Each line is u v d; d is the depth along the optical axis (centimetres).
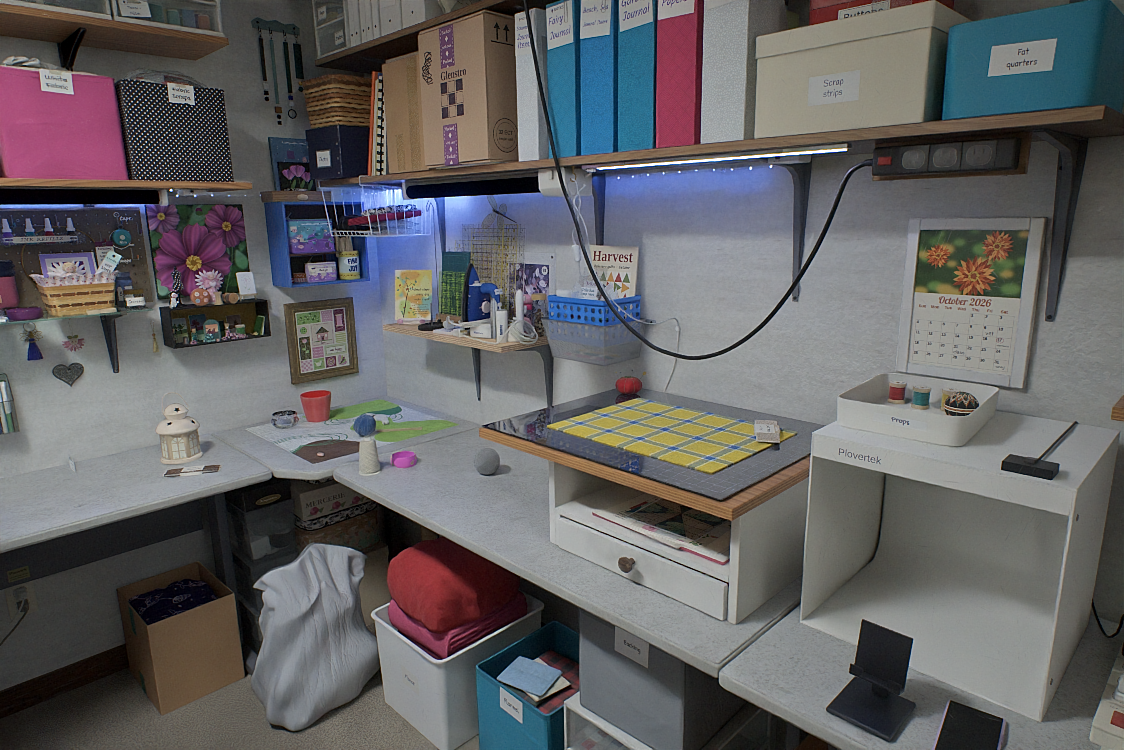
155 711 211.7
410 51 210.6
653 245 180.1
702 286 171.6
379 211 231.6
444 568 192.9
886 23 106.9
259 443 228.1
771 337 160.8
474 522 166.5
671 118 136.7
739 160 151.1
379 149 211.8
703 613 127.1
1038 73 94.8
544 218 206.5
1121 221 113.2
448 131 180.1
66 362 209.0
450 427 241.7
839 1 120.7
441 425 243.9
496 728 182.8
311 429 241.9
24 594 206.7
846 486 128.9
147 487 192.1
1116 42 96.6
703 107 131.6
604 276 189.5
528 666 188.8
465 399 250.0
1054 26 92.7
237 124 232.7
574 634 199.7
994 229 124.3
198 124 198.5
